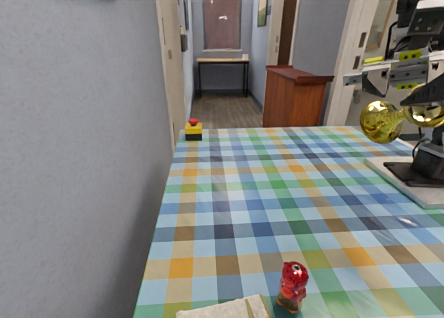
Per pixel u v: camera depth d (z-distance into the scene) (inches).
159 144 51.75
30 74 14.45
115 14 28.30
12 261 12.83
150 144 43.74
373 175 28.11
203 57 197.47
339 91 67.57
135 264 33.02
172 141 67.55
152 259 17.43
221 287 15.48
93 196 21.73
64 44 17.97
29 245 13.99
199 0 177.91
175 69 96.72
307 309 14.23
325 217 21.53
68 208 17.84
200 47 193.61
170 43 92.37
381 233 19.76
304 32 88.21
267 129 42.11
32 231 14.24
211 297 14.88
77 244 18.90
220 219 21.31
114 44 27.70
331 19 69.11
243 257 17.61
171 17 87.77
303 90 67.66
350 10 59.06
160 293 15.11
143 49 40.47
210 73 204.06
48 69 16.07
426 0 14.36
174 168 29.59
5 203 12.46
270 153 33.41
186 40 130.18
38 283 14.65
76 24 19.73
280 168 29.60
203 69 202.10
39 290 14.73
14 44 13.40
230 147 35.21
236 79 207.91
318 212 22.15
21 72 13.78
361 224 20.71
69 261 17.80
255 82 181.17
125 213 29.80
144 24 41.57
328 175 28.10
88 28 21.70
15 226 13.04
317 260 17.36
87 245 20.42
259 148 34.91
